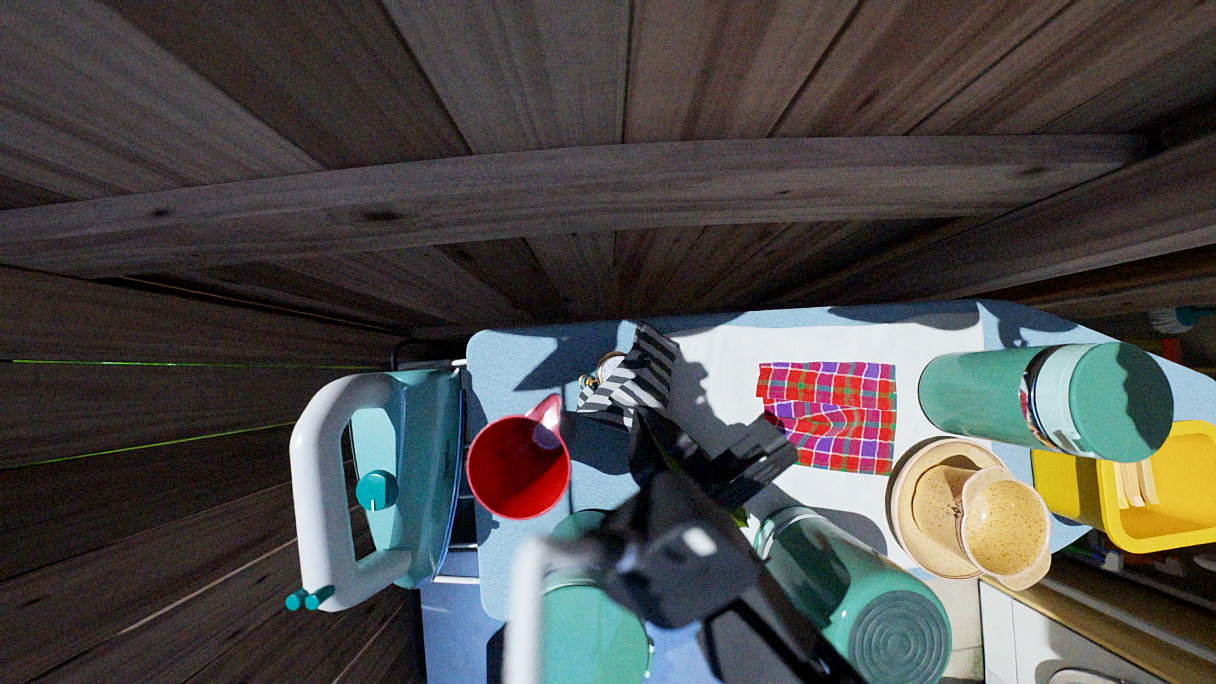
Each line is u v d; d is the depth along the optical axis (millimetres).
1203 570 859
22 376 283
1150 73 167
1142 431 188
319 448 183
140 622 351
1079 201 240
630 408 247
